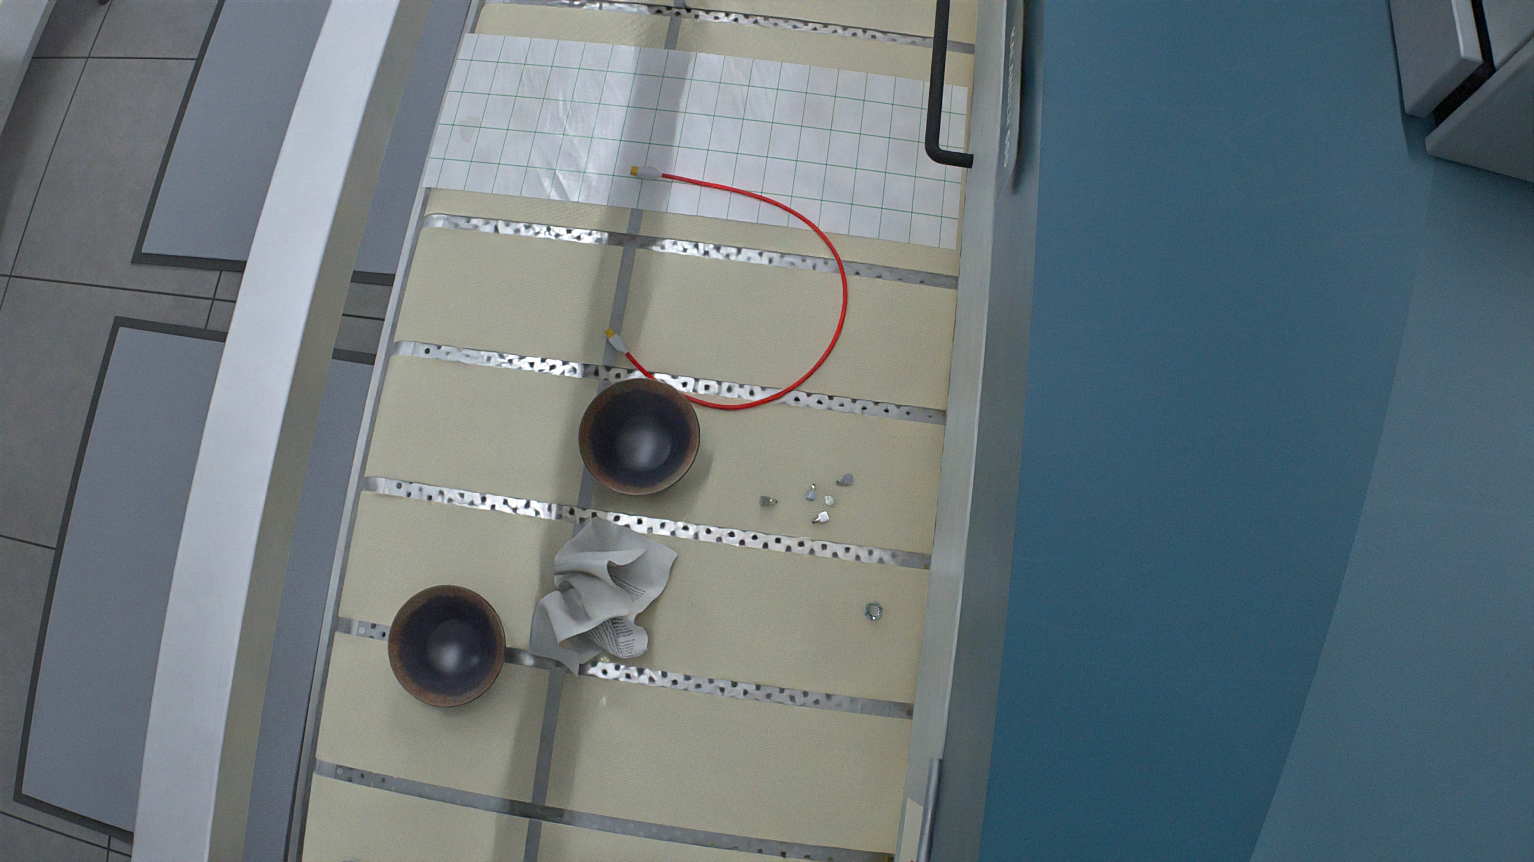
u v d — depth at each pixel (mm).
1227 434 579
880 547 1148
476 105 1269
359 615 1120
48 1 2168
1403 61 537
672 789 1083
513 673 1109
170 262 2230
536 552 1141
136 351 2172
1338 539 525
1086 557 611
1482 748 508
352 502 1673
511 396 1182
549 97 1272
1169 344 615
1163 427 604
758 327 1205
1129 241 648
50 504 2093
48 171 2291
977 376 846
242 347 603
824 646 1121
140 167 2292
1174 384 606
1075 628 603
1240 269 598
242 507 580
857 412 1186
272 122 2310
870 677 1114
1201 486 580
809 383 1190
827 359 1197
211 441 589
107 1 2409
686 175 1248
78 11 2408
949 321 1210
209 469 585
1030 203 721
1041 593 622
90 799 1934
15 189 2280
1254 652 536
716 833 1110
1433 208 535
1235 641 544
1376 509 520
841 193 1245
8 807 1927
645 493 1103
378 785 1079
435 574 1133
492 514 1150
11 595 2042
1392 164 554
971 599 752
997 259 830
